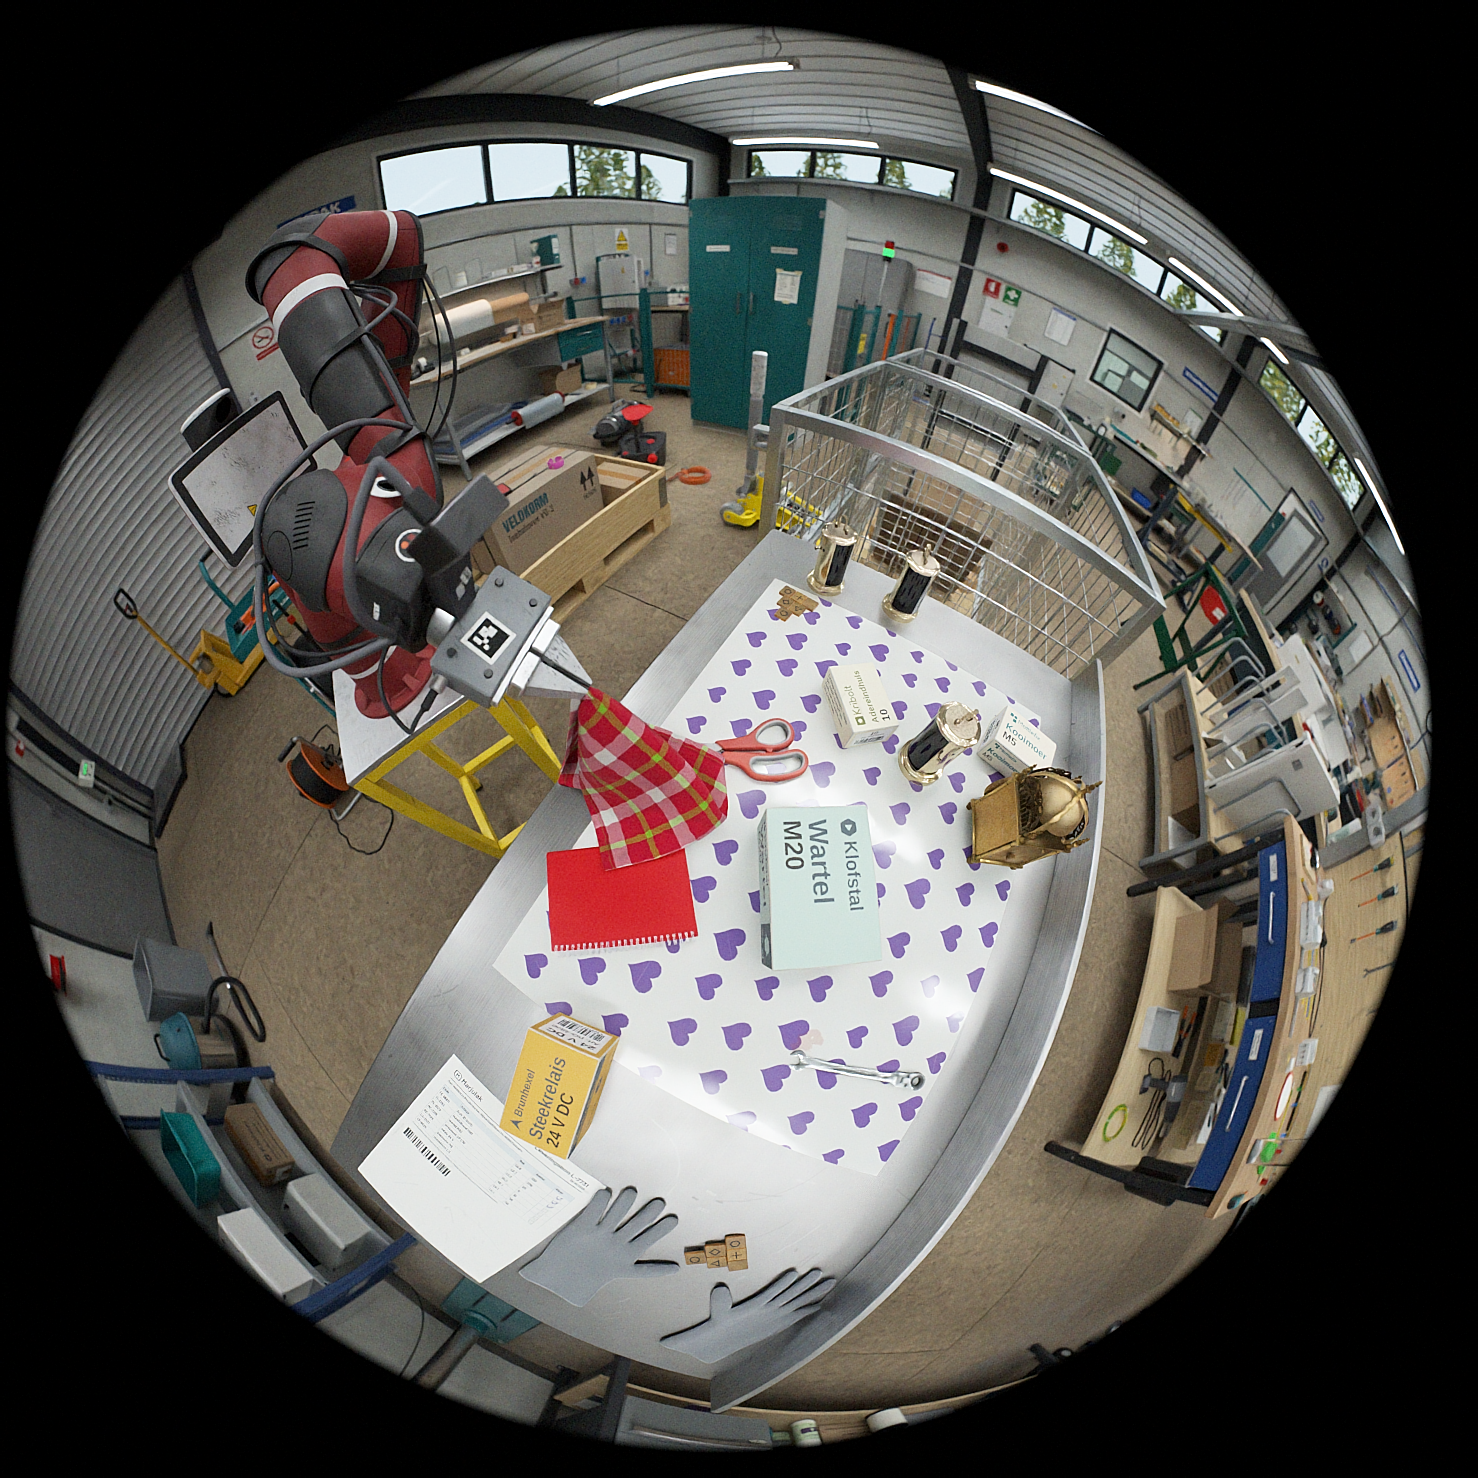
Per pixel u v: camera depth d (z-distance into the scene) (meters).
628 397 3.119
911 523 1.342
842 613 0.557
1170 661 1.361
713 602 0.561
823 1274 0.172
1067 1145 0.650
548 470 1.414
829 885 0.322
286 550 0.153
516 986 0.331
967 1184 0.183
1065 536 0.406
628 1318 0.127
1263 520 1.461
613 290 2.399
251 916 0.949
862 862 0.330
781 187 1.874
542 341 2.149
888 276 2.401
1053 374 2.356
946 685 0.505
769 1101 0.288
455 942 0.346
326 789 1.085
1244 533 1.839
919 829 0.414
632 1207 0.224
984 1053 0.297
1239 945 0.557
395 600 0.189
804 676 0.503
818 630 0.540
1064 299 1.627
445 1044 0.292
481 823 1.114
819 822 0.347
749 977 0.346
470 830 0.943
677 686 0.494
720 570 1.815
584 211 1.571
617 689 1.500
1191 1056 0.660
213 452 0.141
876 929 0.304
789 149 1.280
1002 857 0.365
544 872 0.388
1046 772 0.305
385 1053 0.273
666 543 1.910
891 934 0.364
